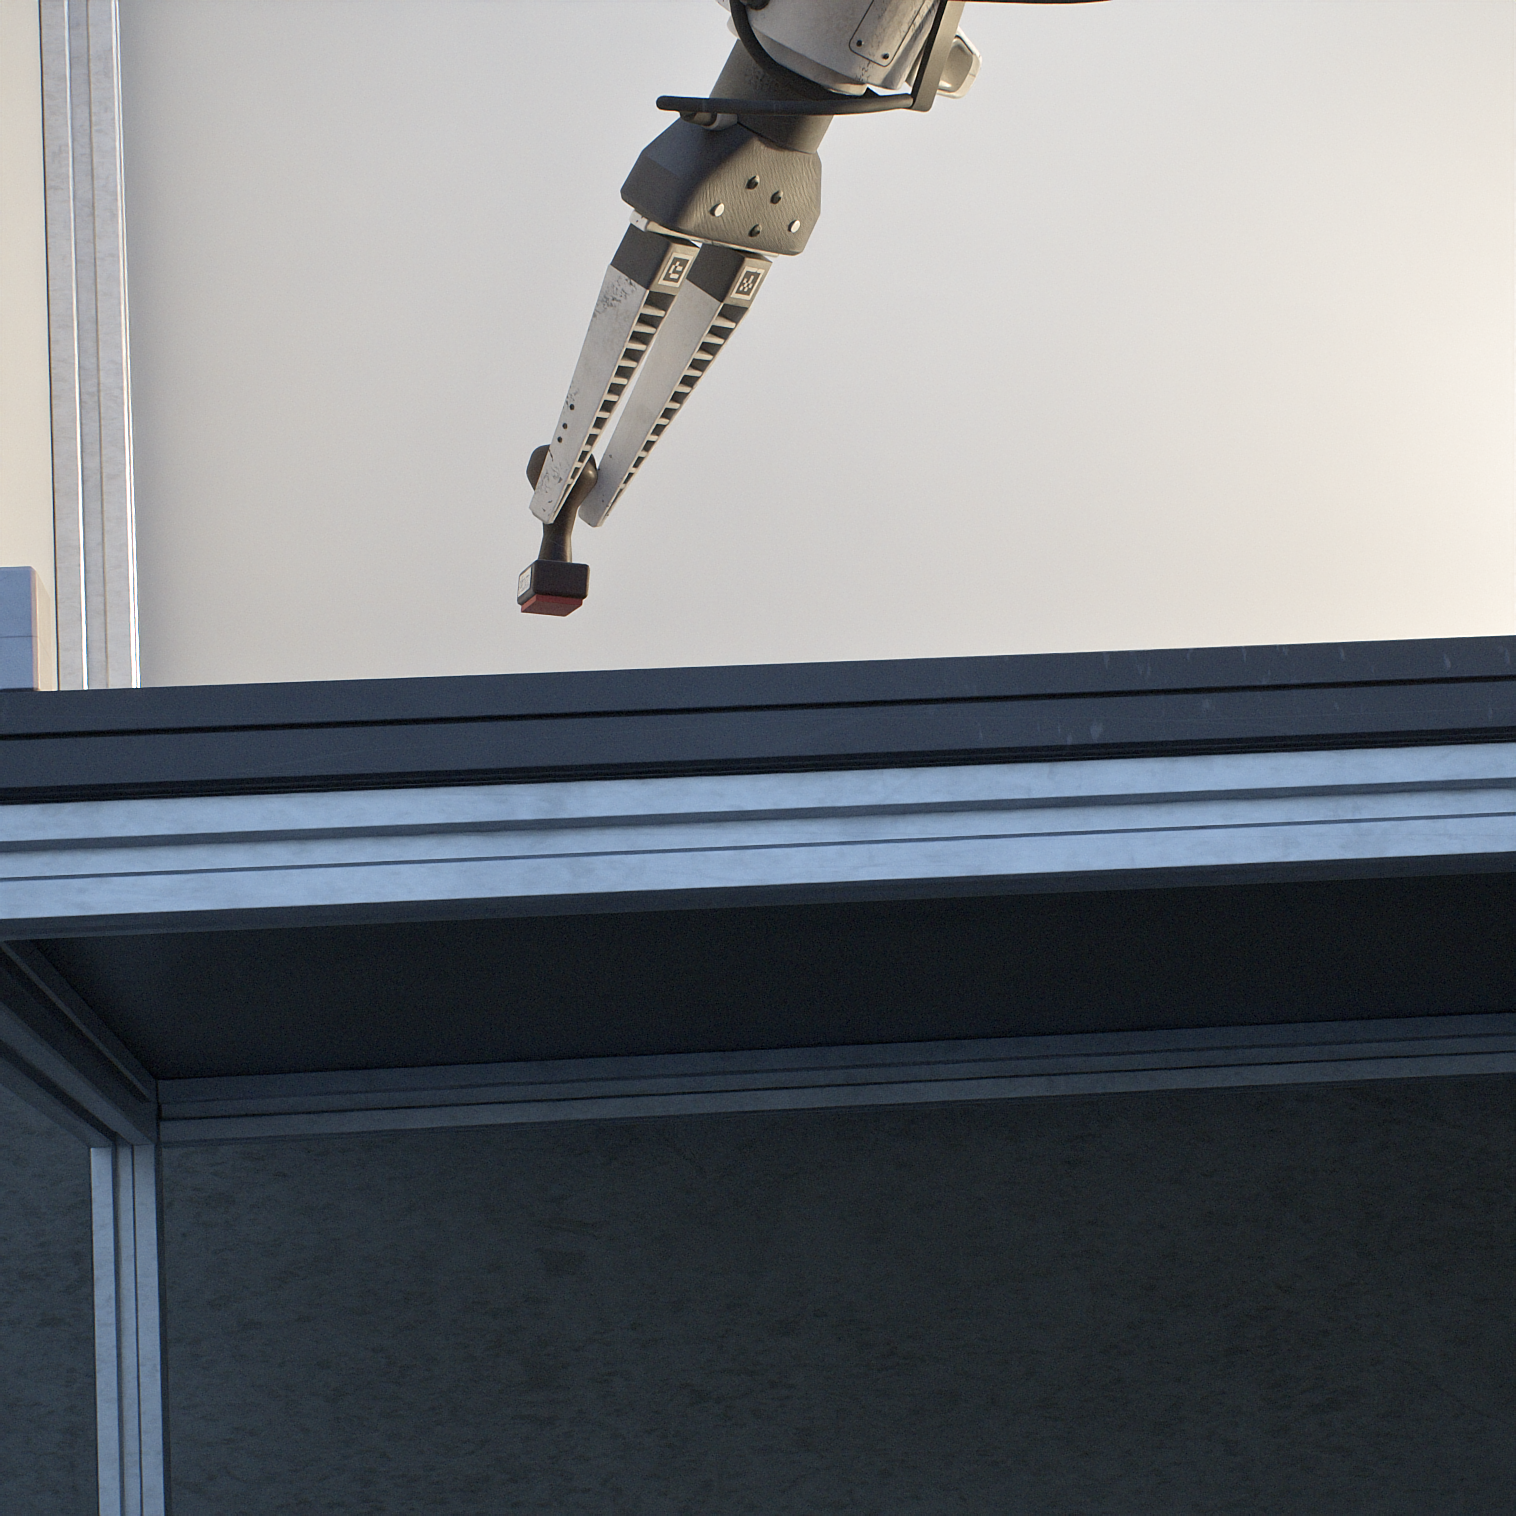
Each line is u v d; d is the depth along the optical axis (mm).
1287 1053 1816
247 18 1903
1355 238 1942
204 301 1871
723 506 1879
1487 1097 2153
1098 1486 2083
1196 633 1891
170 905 935
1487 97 1965
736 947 1357
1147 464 1906
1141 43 1951
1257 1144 2132
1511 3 1977
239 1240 2054
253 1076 1755
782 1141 2100
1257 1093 2138
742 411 1889
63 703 931
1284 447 1916
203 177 1884
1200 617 1893
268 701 936
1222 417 1915
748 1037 1727
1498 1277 2133
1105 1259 2109
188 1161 2059
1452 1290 2129
